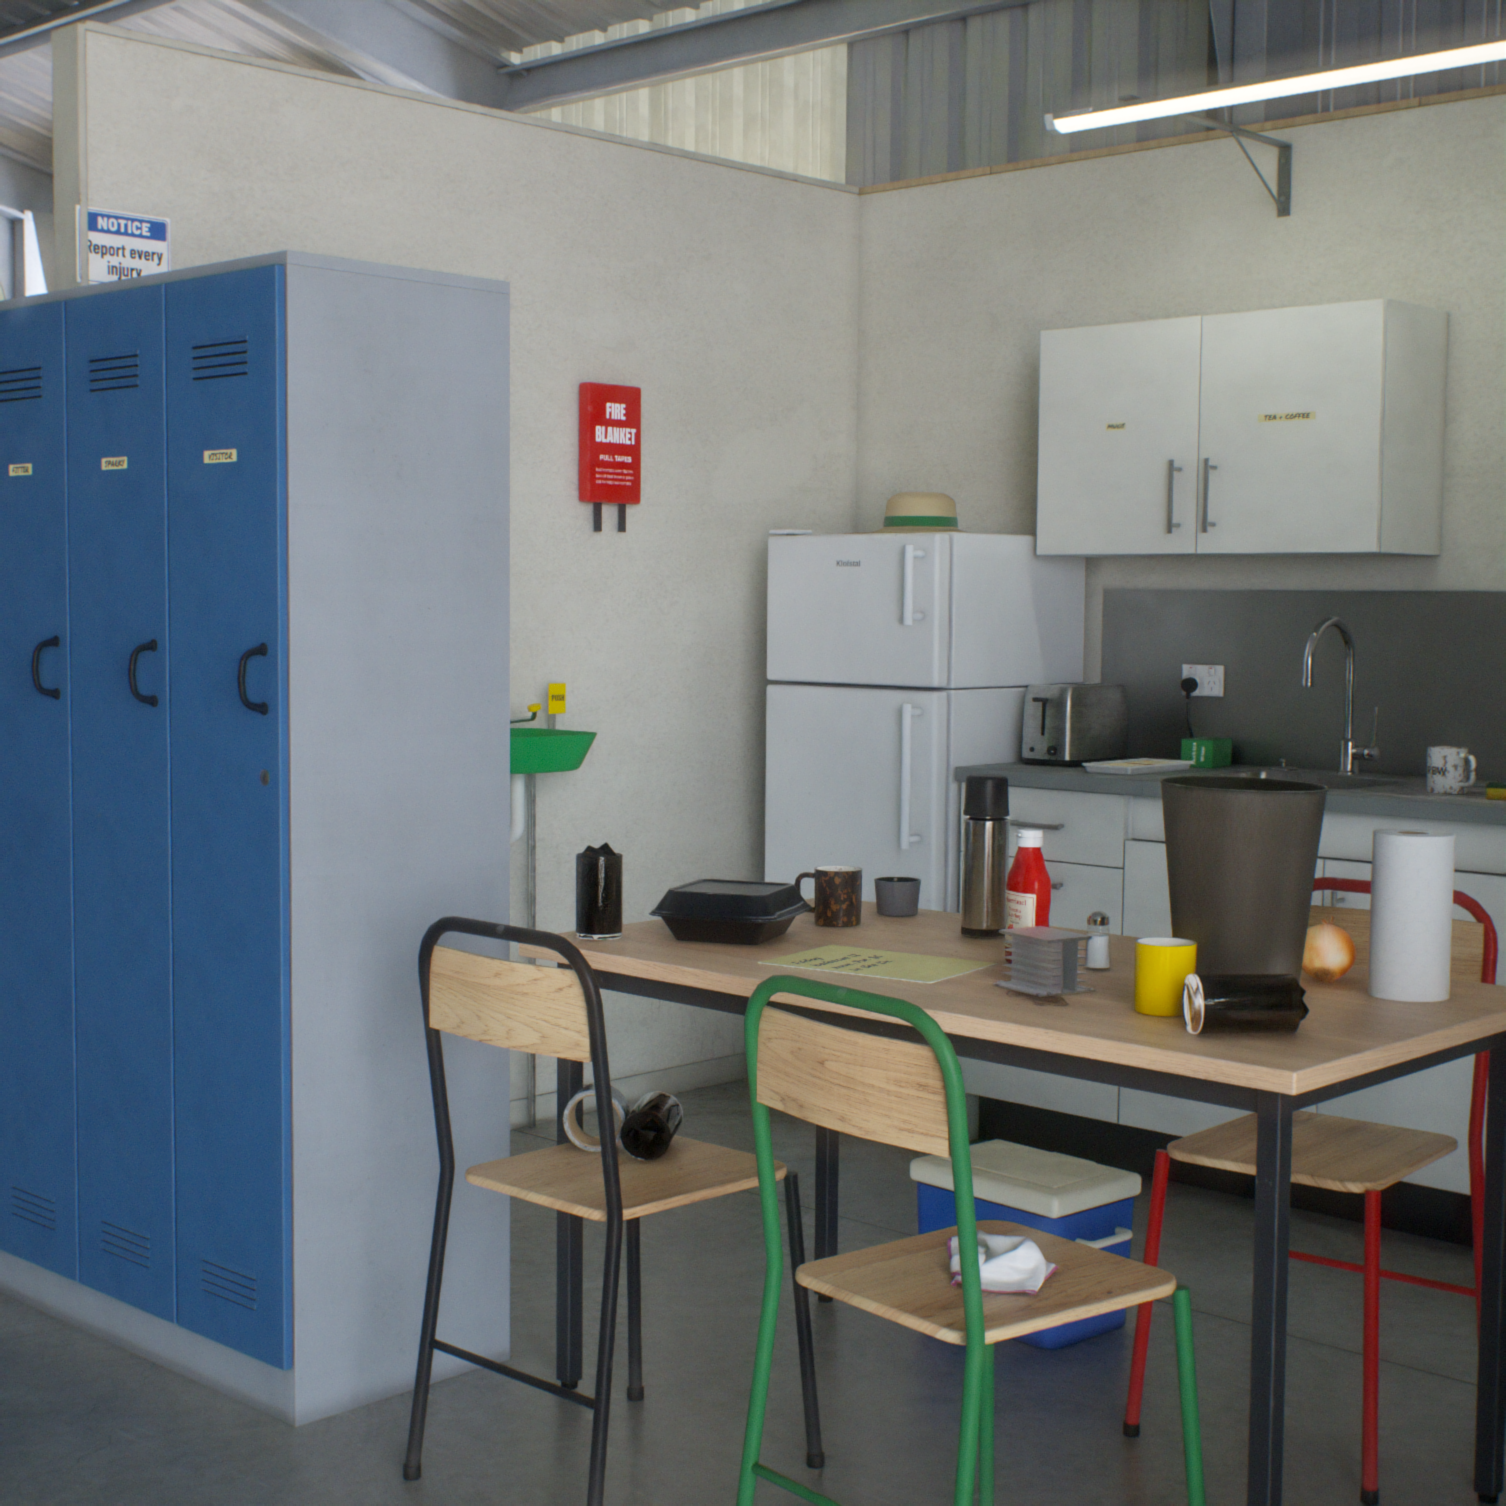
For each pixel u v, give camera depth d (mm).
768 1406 3517
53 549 3751
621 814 5541
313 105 4753
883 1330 3888
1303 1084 2593
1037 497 5694
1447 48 4186
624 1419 3456
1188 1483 2728
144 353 3523
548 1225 4519
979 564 5245
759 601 5861
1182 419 5037
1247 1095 2681
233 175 4620
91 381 3638
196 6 7554
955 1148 2436
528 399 5240
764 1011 2691
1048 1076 5044
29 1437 3360
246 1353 3462
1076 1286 2683
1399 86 5241
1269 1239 2663
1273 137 5175
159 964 3583
